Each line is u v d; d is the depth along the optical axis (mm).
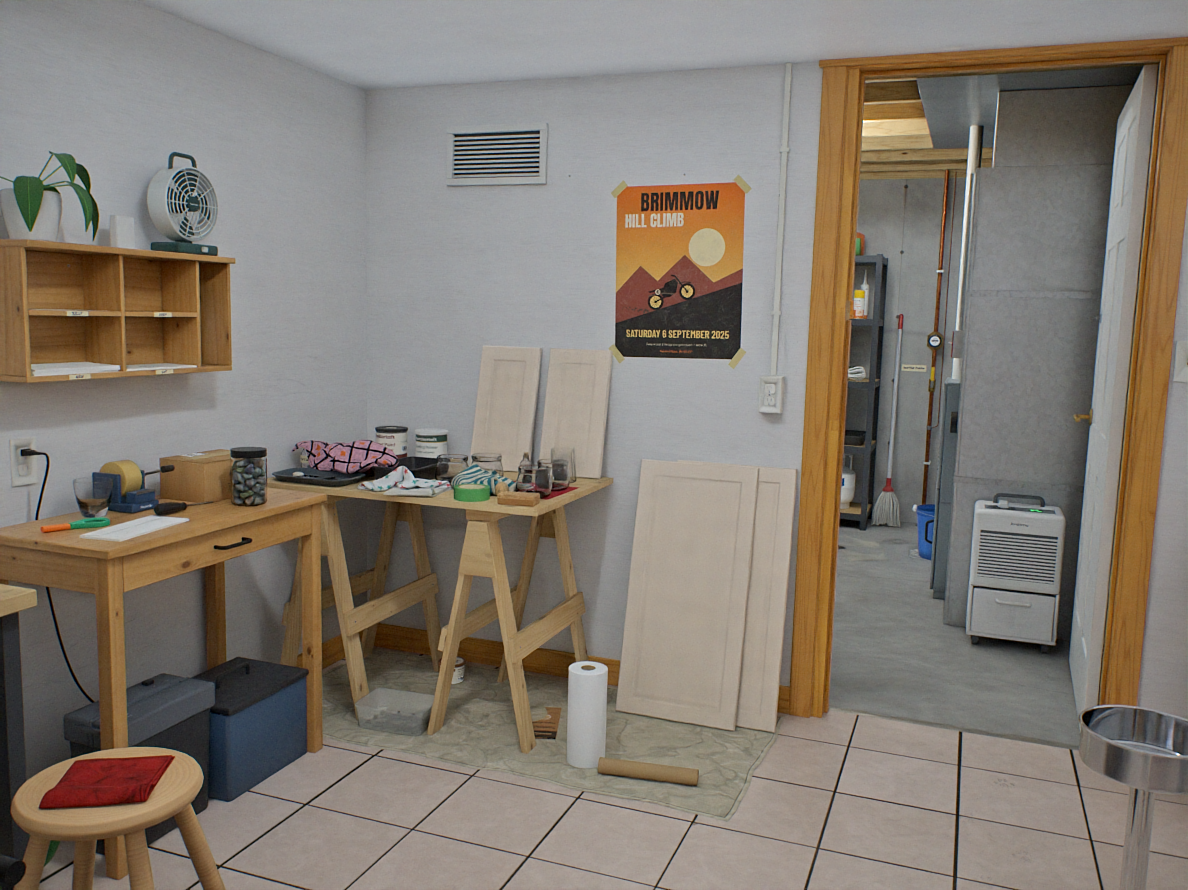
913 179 6241
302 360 3357
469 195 3490
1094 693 3069
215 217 2773
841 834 2520
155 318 2721
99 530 2280
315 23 2766
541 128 3351
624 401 3370
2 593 1829
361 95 3566
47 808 1628
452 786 2718
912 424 6404
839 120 3010
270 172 3142
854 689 3514
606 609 3478
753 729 3146
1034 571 3905
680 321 3270
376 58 3135
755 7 2518
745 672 3163
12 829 1873
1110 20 2548
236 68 2969
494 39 2879
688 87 3178
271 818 2523
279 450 3278
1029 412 4093
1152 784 1544
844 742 3070
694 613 3205
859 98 3041
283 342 3259
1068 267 3984
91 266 2476
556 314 3423
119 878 2235
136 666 2768
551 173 3373
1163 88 2762
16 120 2312
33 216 2152
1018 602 3937
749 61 3048
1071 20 2556
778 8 2521
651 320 3305
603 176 3310
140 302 2668
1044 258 4011
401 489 2977
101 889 2200
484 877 2286
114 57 2556
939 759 2970
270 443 3233
